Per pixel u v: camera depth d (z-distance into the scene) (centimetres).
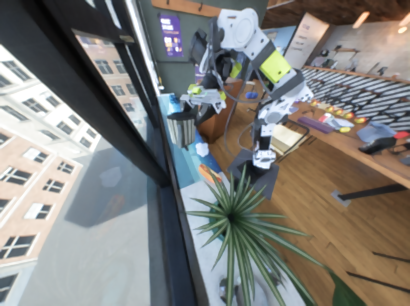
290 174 142.2
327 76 338.0
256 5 127.1
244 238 22.2
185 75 154.4
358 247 88.5
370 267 79.7
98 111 13.5
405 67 315.5
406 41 301.8
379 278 75.4
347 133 96.4
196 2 105.7
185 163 55.5
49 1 8.5
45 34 7.9
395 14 270.1
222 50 23.9
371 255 84.9
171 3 98.8
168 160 56.7
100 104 13.0
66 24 9.8
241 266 18.9
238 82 127.0
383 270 78.5
